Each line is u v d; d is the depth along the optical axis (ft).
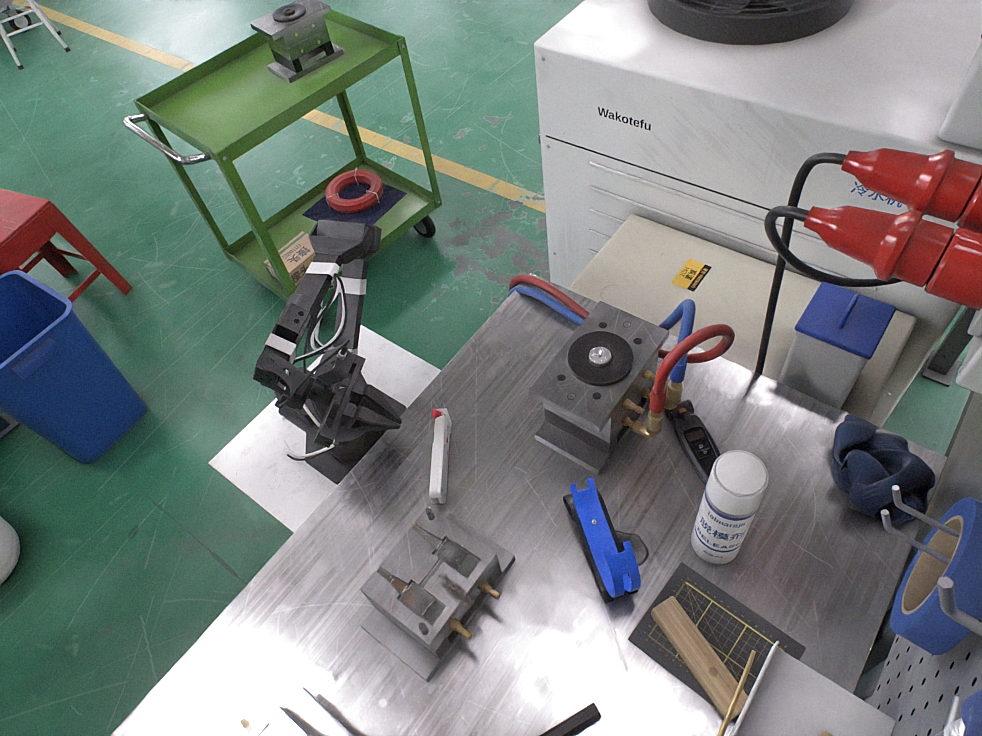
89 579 6.242
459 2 12.290
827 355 3.479
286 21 6.222
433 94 10.538
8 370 5.822
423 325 7.659
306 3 6.427
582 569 3.133
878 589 2.933
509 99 10.212
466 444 3.610
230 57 6.842
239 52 6.885
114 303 8.474
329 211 8.301
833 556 3.039
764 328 3.373
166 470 6.871
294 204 8.334
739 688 2.183
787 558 3.057
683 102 4.086
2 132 11.343
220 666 3.056
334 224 3.818
